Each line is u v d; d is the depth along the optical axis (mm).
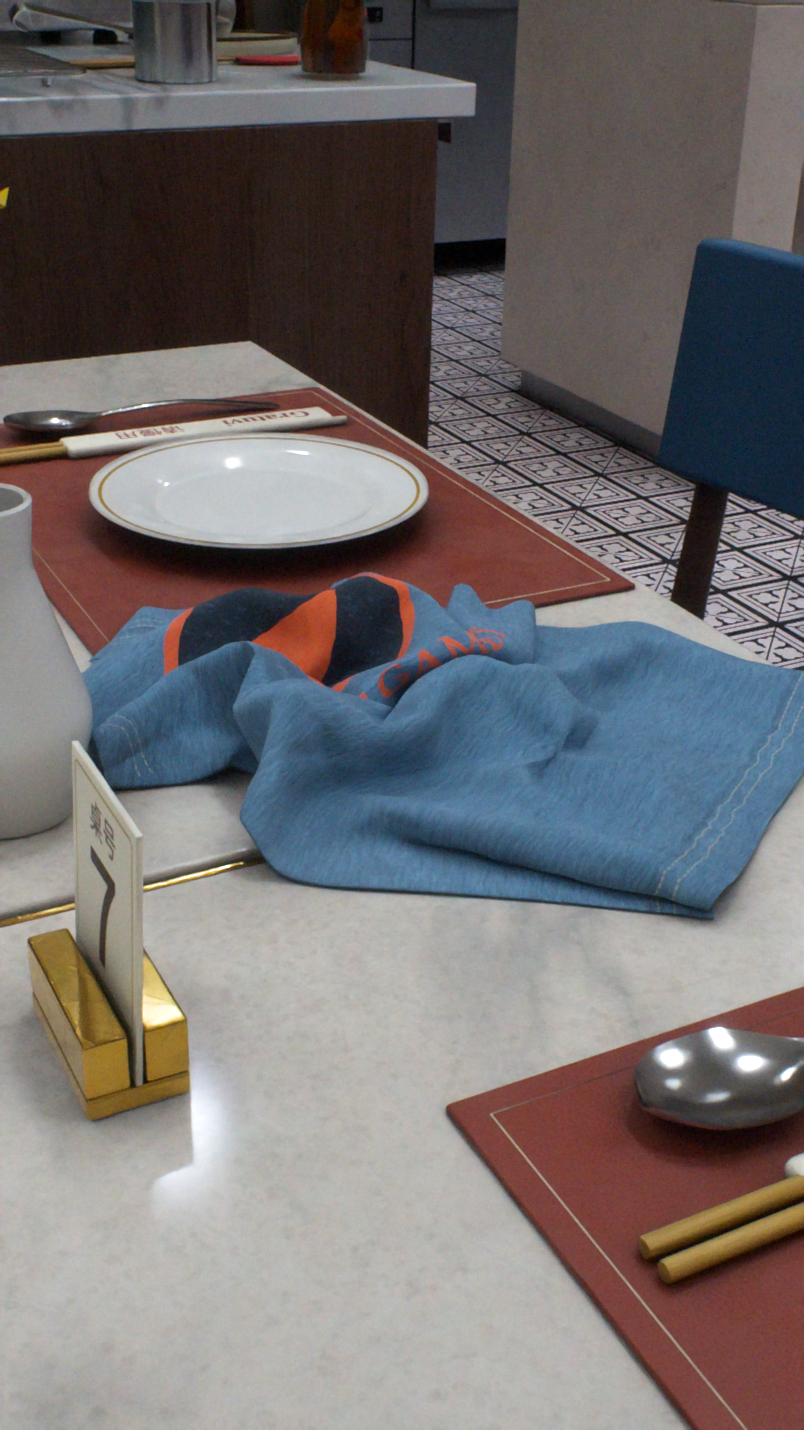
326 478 939
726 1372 387
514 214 3666
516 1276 417
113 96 1354
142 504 877
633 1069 486
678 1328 399
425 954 542
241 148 1423
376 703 659
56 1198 438
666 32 3057
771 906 572
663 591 2762
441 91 1486
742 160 2941
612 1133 461
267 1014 511
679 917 565
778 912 569
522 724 654
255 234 1462
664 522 3065
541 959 541
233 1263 418
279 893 572
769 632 2618
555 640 765
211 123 1401
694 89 3016
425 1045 499
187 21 1416
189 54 1429
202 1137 460
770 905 573
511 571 840
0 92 1352
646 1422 378
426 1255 422
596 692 699
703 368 1274
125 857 442
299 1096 477
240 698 629
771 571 2855
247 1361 391
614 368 3426
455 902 570
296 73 1542
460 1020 510
